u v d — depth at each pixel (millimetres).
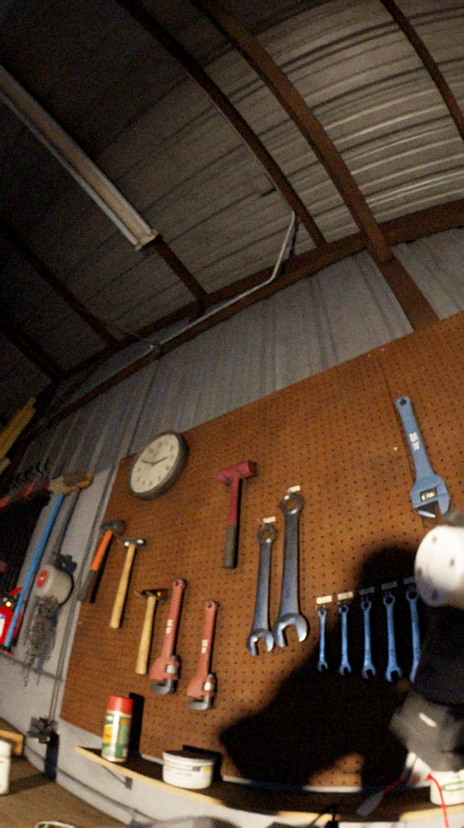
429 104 1224
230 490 1153
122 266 2691
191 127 1725
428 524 715
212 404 1830
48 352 3898
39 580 1253
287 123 1596
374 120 1417
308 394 1228
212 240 2338
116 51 1290
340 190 1648
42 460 2808
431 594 241
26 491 2133
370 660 575
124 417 2290
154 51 1292
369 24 947
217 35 1183
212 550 1032
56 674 990
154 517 1281
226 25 814
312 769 463
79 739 771
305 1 925
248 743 571
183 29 1160
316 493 958
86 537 1503
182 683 769
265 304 2188
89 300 3116
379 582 698
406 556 700
